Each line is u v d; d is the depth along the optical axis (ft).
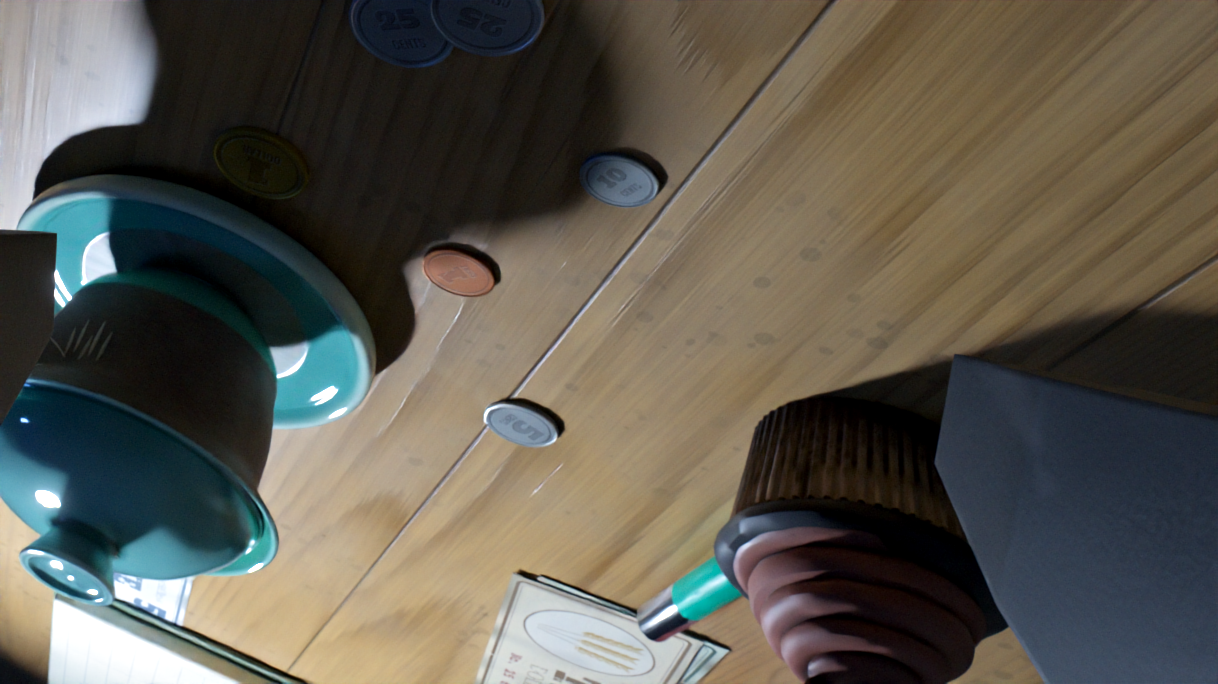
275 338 1.251
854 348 0.991
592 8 0.852
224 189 1.150
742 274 0.979
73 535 1.070
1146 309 0.858
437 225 1.074
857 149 0.853
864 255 0.918
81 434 1.039
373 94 0.990
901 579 0.926
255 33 0.990
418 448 1.349
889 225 0.890
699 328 1.043
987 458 0.316
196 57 1.036
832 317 0.976
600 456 1.231
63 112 1.158
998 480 0.309
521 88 0.927
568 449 1.243
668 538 1.291
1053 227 0.839
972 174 0.833
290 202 1.127
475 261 1.082
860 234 0.906
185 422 1.049
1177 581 0.246
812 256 0.938
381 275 1.154
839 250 0.924
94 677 2.248
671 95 0.880
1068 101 0.769
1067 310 0.885
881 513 0.938
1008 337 0.923
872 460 0.986
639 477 1.231
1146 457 0.256
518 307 1.112
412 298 1.161
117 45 1.063
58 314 1.174
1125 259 0.836
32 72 1.133
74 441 1.042
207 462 1.046
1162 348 0.877
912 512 0.945
